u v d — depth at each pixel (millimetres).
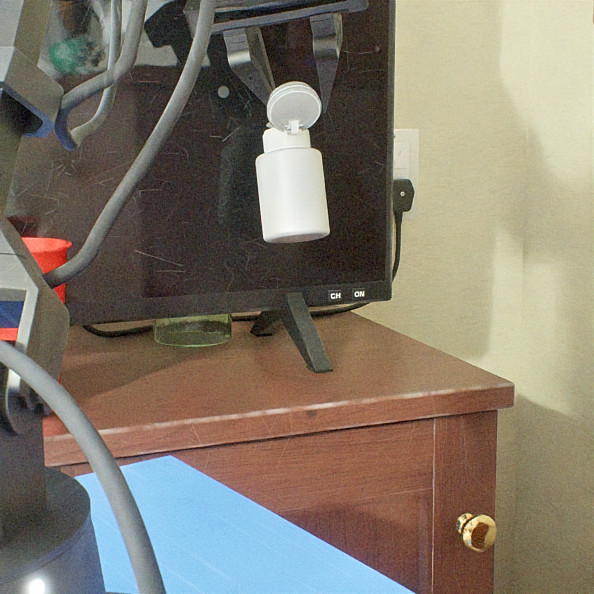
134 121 917
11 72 361
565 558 1340
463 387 891
